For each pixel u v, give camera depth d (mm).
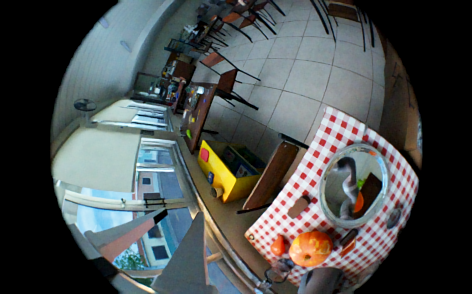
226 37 2574
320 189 320
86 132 472
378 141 172
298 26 946
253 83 1633
